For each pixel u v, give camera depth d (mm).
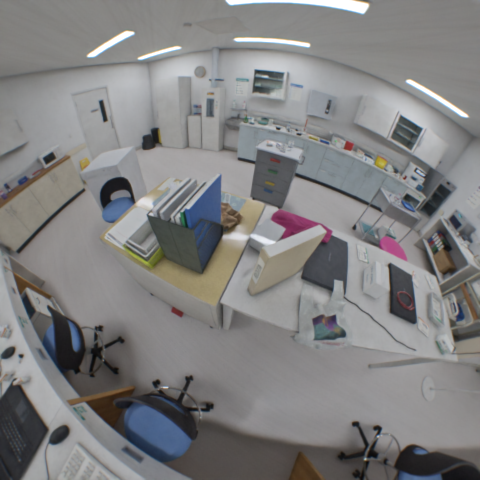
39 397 232
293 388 989
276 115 2893
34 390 239
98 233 1892
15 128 859
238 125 3106
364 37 655
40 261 1407
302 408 853
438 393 597
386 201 1563
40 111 1166
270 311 635
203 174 3023
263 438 682
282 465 500
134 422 402
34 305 712
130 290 1460
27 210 1396
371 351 1140
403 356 1018
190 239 534
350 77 1723
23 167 1283
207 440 652
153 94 3296
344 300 671
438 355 383
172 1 521
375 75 1436
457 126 1089
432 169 1844
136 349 1096
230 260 781
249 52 2031
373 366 974
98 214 2140
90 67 1480
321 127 2723
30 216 1474
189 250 595
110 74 1950
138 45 1322
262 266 486
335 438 608
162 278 685
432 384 681
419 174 1964
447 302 939
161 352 1126
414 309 577
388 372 941
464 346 649
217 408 861
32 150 1346
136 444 322
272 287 708
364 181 2613
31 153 1349
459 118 897
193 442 626
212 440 656
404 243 2285
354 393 876
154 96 3341
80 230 1888
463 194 1322
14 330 358
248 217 986
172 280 685
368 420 656
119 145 3325
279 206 2312
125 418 410
